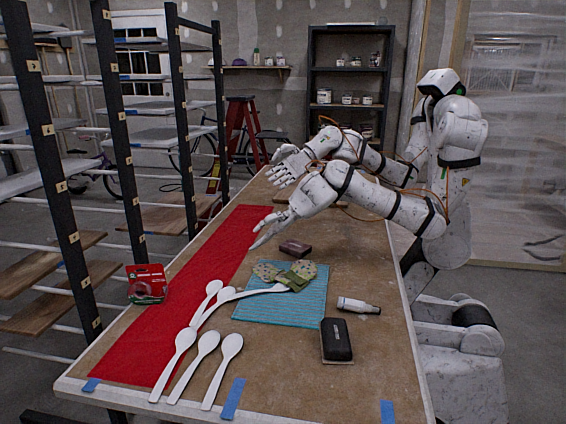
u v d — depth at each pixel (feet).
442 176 2.942
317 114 14.393
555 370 5.244
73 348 5.623
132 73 15.146
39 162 2.771
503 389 3.938
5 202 12.036
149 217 6.189
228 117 8.298
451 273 7.931
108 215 11.026
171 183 14.326
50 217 10.824
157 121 15.766
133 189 3.919
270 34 13.563
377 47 13.068
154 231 5.639
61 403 4.650
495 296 7.089
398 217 3.146
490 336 3.949
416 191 13.589
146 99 15.461
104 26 3.246
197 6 13.641
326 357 2.355
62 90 14.362
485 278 7.732
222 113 6.522
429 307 4.598
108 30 3.302
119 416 3.911
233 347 2.492
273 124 14.874
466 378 3.799
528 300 6.953
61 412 4.521
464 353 3.996
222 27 13.775
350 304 2.841
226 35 13.862
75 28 14.736
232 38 13.866
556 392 4.863
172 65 4.726
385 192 3.136
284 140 13.729
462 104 2.791
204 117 13.927
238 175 15.533
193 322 2.694
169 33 4.574
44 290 3.377
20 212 11.194
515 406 4.665
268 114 14.753
